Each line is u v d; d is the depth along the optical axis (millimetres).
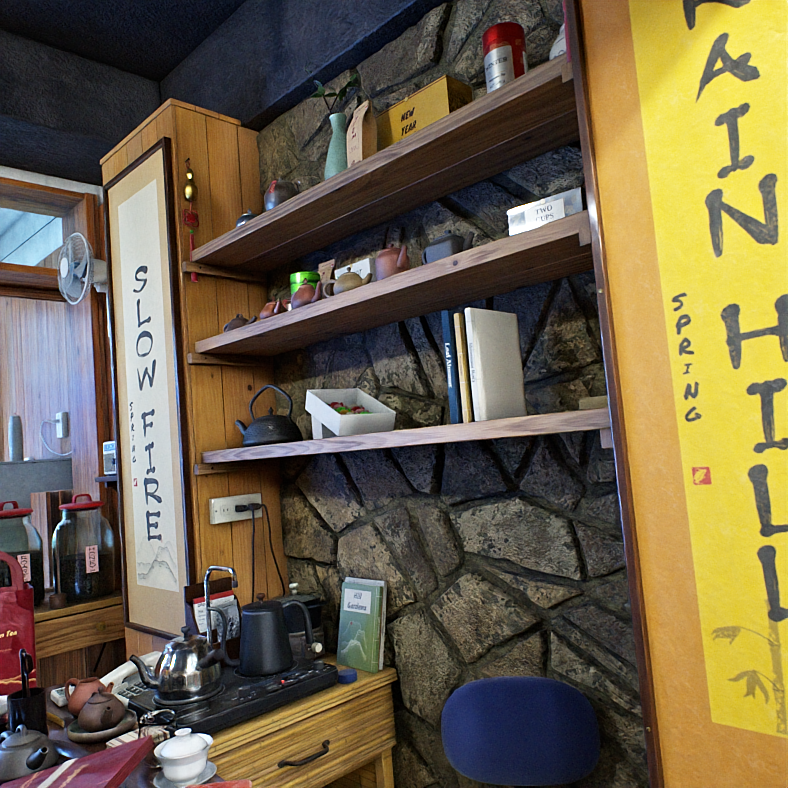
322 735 1596
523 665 1507
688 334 948
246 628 1677
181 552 1977
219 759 1414
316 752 1583
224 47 2280
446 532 1673
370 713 1705
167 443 2037
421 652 1713
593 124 1050
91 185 2780
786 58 861
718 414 920
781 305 866
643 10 994
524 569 1533
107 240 2320
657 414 979
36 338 3732
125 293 2244
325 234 1855
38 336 3709
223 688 1577
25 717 1308
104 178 2390
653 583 984
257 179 2232
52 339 3556
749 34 892
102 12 2192
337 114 1691
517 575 1525
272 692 1528
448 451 1660
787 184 861
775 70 870
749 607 893
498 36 1266
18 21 2202
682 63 954
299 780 1539
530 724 1350
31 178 2618
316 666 1656
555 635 1461
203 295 2042
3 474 3077
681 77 955
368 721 1699
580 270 1367
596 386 1397
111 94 2462
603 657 1382
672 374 964
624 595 1351
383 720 1735
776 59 869
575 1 1061
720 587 918
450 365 1344
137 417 2182
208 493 1979
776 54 869
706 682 931
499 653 1573
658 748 972
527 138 1365
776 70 869
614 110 1026
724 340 914
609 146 1032
